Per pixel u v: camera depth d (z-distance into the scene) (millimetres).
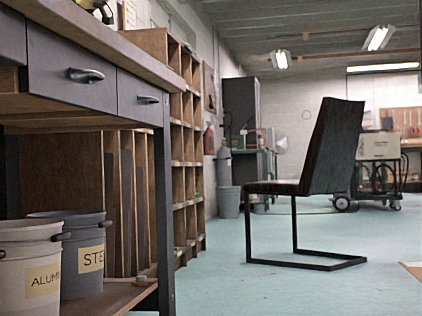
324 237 4320
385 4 6293
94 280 1677
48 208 2121
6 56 889
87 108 1220
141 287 1760
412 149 9916
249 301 2345
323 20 6807
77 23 1046
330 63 9972
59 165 2114
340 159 3129
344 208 6532
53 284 1394
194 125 3687
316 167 2979
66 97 1102
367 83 10732
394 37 7857
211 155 5999
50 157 2121
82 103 1179
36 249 1346
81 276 1642
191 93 3526
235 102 7400
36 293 1348
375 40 7604
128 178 2450
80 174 2100
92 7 1265
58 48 1076
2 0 877
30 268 1337
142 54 1456
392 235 4327
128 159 2463
